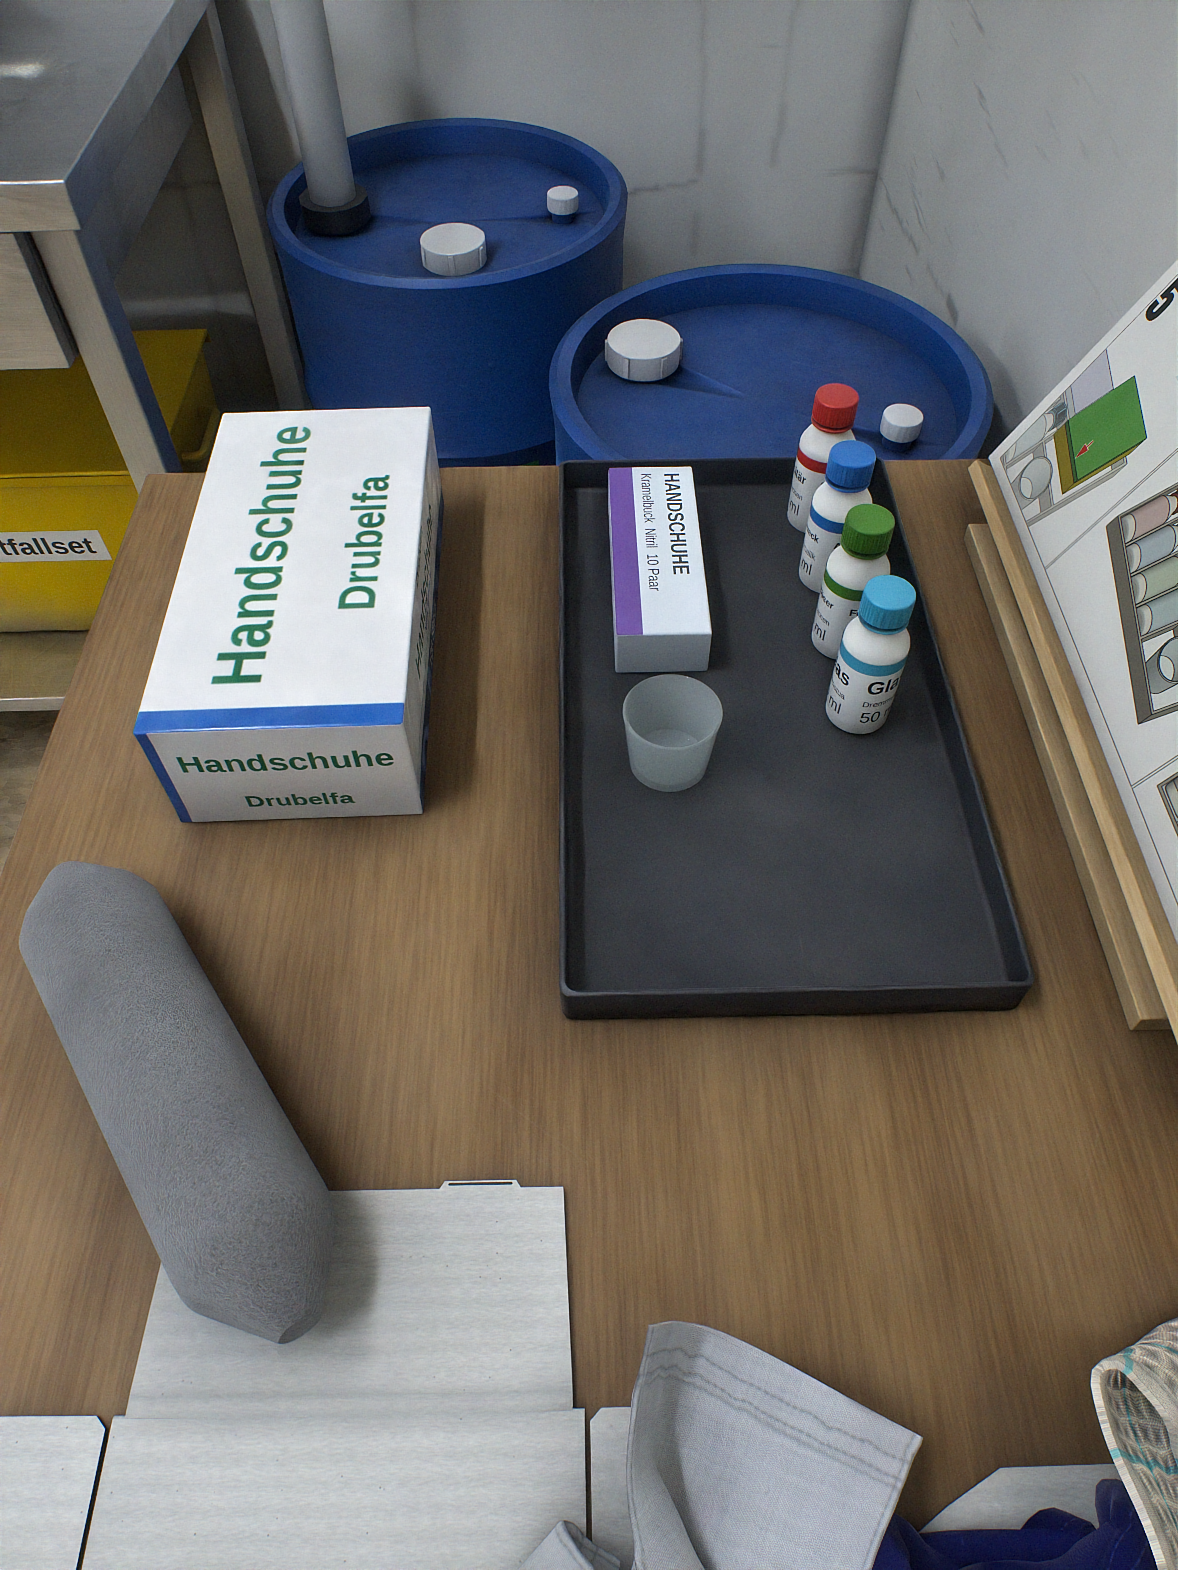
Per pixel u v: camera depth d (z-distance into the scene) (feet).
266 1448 1.207
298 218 4.066
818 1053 1.496
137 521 2.188
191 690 1.600
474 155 4.385
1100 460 1.893
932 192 4.068
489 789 1.774
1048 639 1.847
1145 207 2.546
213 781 1.652
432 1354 1.264
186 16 3.646
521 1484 1.186
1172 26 2.405
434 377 3.857
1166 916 1.538
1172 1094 1.456
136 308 5.249
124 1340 1.283
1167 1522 1.051
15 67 3.215
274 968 1.580
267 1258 1.166
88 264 3.036
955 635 1.978
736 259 5.115
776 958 1.570
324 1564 1.142
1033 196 3.171
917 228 4.258
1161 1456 1.161
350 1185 1.392
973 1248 1.340
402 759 1.629
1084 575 1.856
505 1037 1.513
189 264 5.080
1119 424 1.875
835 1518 1.072
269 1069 1.487
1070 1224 1.356
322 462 1.926
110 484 4.168
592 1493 1.180
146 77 3.297
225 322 5.319
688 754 1.785
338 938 1.609
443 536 2.152
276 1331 1.165
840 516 1.874
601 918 1.612
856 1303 1.303
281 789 1.673
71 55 3.265
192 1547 1.152
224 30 4.310
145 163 3.790
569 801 1.739
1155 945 1.492
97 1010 1.328
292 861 1.692
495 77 4.471
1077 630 1.837
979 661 1.938
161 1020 1.321
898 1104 1.451
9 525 4.350
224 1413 1.229
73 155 2.842
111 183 3.507
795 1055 1.494
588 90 4.517
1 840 5.093
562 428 3.133
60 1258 1.339
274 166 4.735
